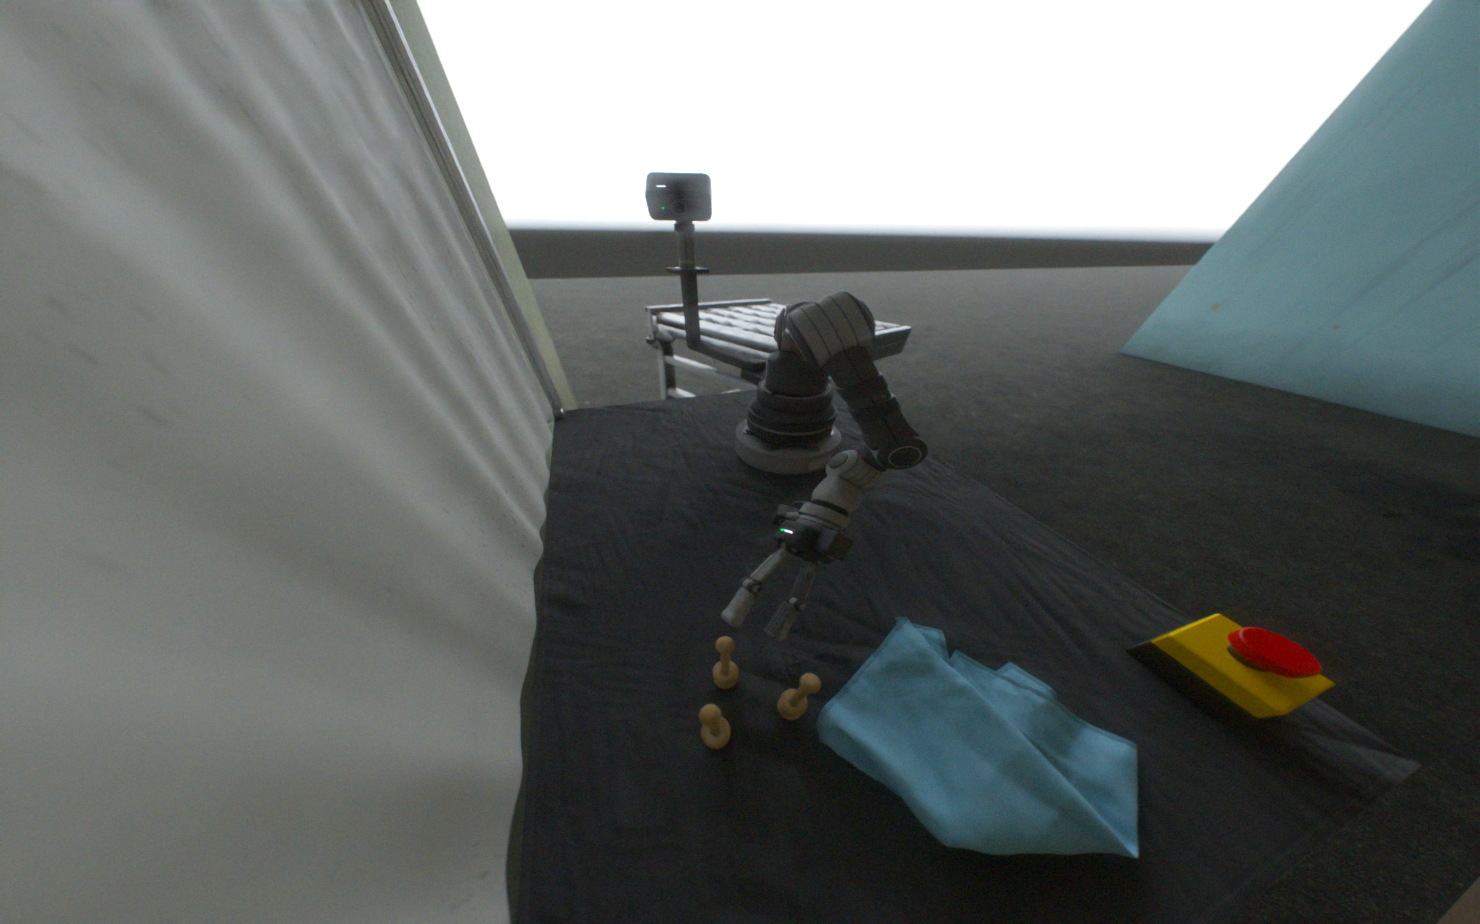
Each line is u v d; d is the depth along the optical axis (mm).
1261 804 245
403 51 369
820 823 234
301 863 117
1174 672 302
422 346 281
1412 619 1181
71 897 76
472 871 190
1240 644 274
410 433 243
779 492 524
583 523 464
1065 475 1847
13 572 81
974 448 2061
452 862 178
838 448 578
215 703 106
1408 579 1318
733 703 292
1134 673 316
